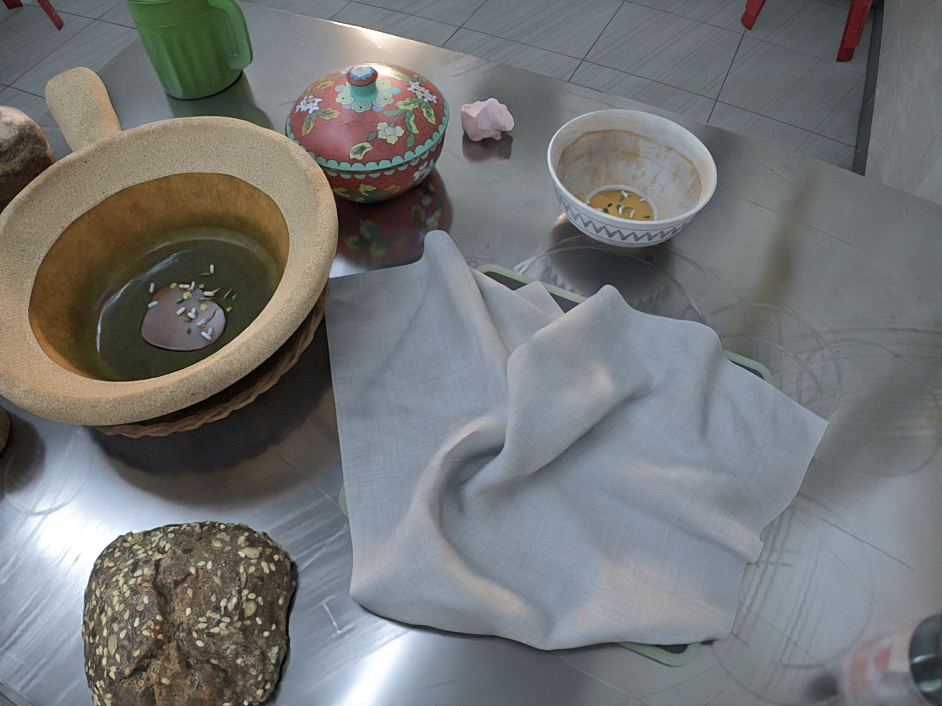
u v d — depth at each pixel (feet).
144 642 0.933
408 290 1.457
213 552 1.050
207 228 1.486
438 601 1.006
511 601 1.039
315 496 1.207
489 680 1.034
